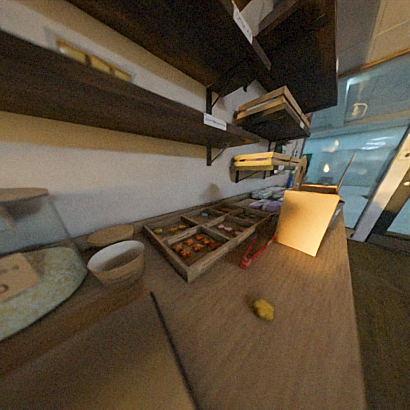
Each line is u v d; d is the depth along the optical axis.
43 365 0.122
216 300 0.205
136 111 0.217
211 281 0.240
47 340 0.158
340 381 0.126
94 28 0.256
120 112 0.220
